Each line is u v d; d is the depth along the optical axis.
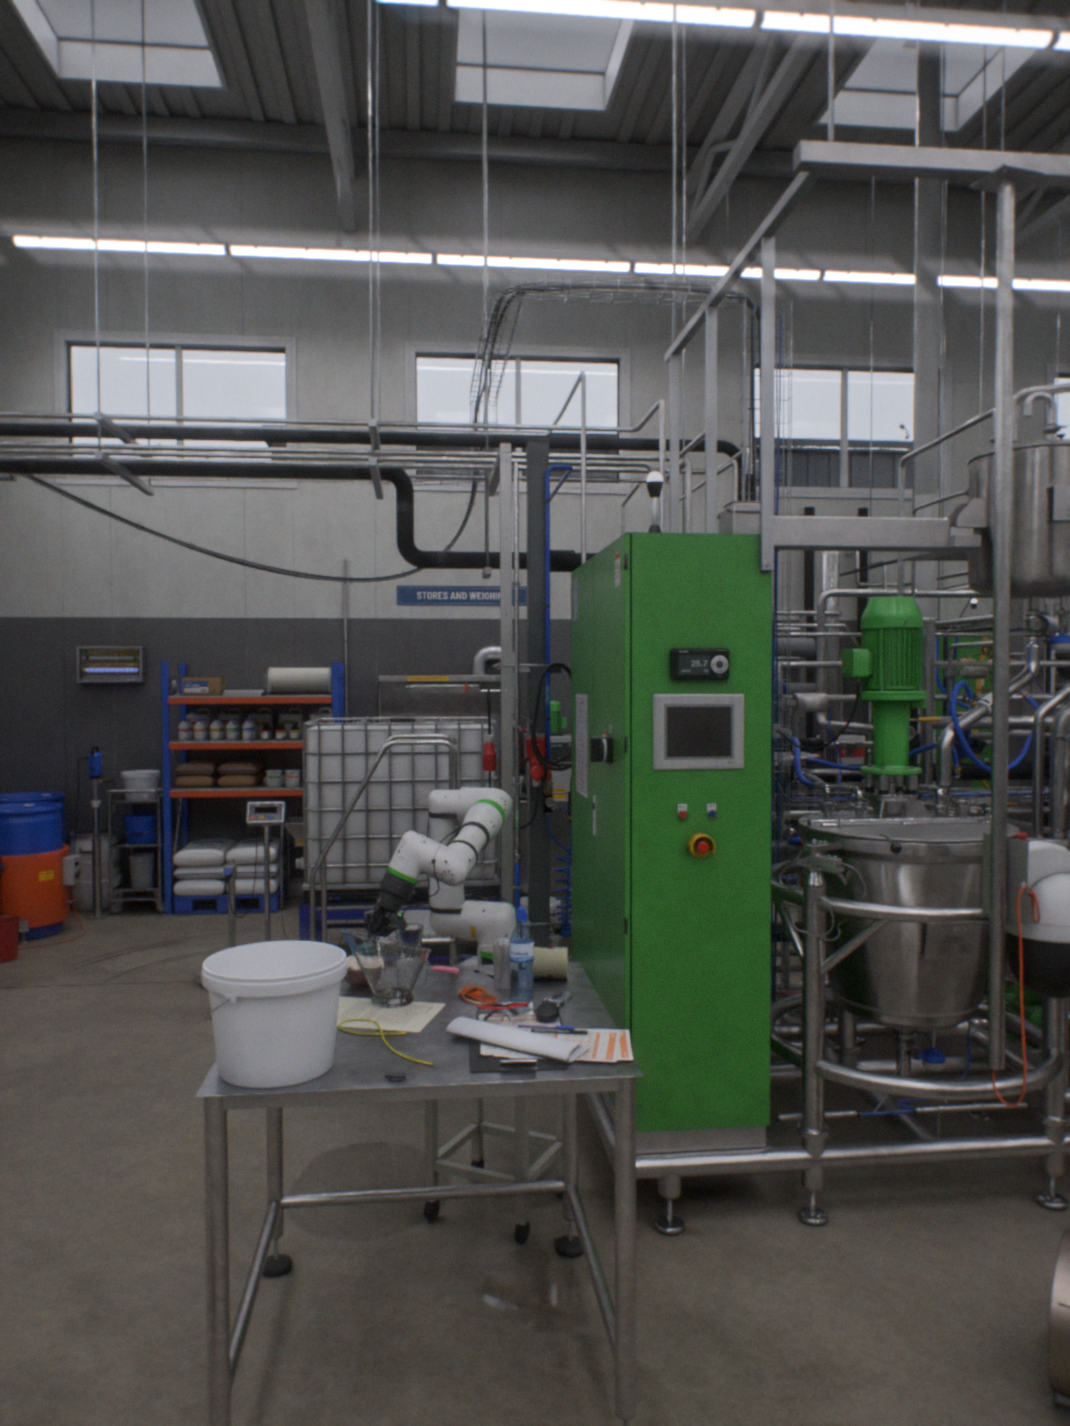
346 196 8.011
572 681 4.481
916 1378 2.666
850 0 6.812
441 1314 2.942
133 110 8.033
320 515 8.682
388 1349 2.788
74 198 8.385
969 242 9.245
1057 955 2.945
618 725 3.441
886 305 9.177
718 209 8.981
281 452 5.025
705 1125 3.406
